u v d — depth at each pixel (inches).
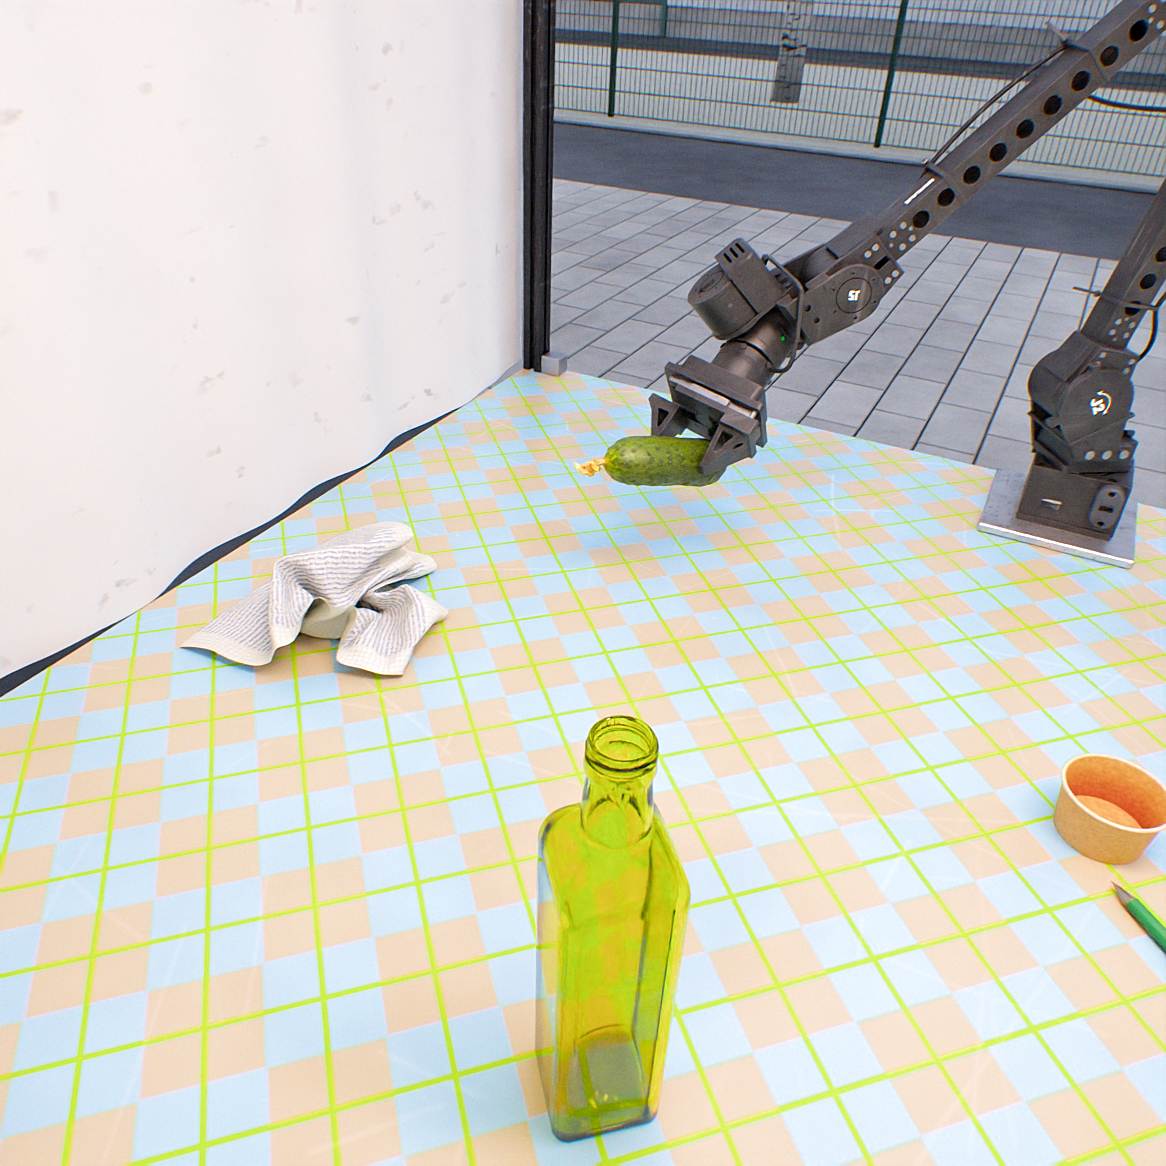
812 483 44.44
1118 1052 21.73
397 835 26.38
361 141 38.94
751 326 34.94
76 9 27.23
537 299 52.50
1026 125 33.33
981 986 23.03
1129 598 37.19
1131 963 23.67
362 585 34.27
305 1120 19.99
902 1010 22.45
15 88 25.86
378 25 37.98
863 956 23.62
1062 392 37.51
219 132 32.47
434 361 47.65
